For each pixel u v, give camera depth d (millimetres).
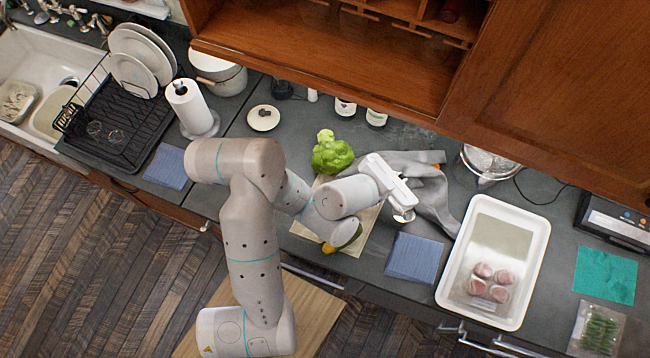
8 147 2441
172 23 1549
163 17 1461
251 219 787
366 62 977
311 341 1235
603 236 1336
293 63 972
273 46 990
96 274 2159
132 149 1352
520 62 664
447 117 885
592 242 1352
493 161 1455
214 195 1393
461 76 747
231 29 1010
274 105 1527
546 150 846
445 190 1336
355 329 2092
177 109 1292
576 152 812
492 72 704
